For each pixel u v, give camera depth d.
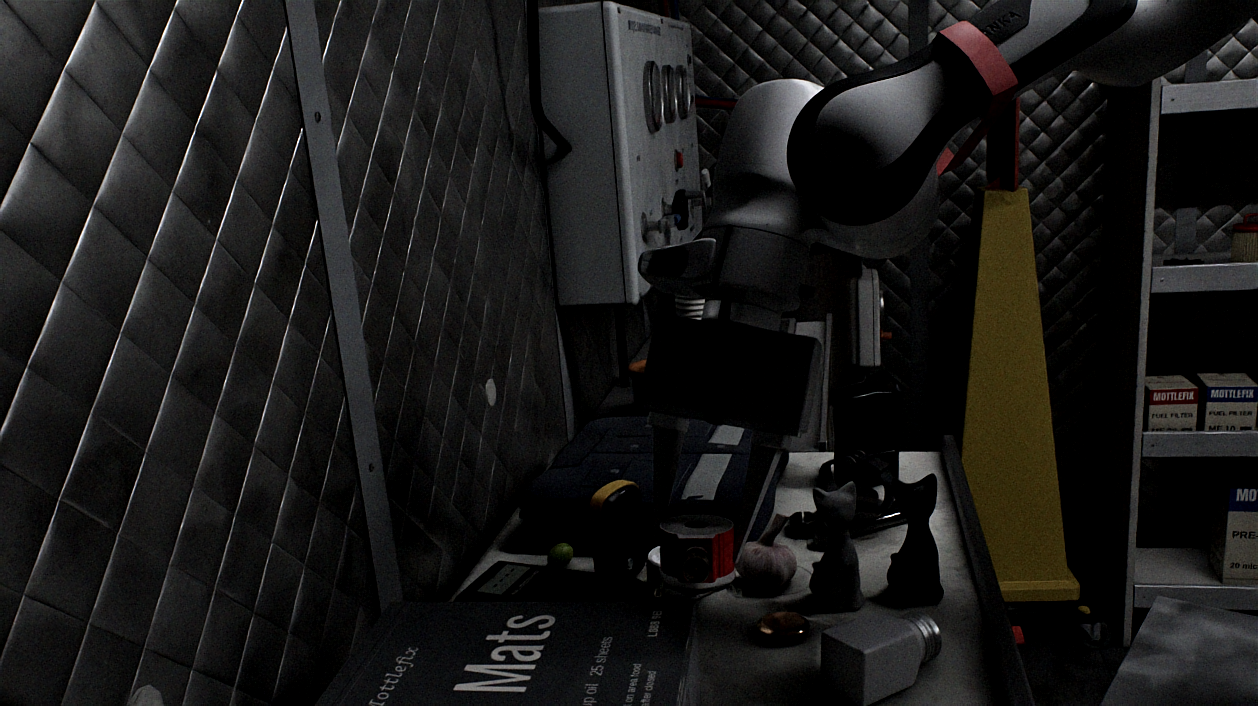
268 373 0.735
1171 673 1.060
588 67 1.352
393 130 0.949
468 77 1.142
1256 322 2.465
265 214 0.736
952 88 0.701
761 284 0.798
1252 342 2.478
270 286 0.741
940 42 0.715
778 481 1.233
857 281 2.322
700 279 0.819
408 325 0.971
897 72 0.713
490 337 1.193
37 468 0.525
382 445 0.912
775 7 2.483
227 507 0.684
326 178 0.820
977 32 0.707
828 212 0.727
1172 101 2.048
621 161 1.378
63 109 0.548
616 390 1.762
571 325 1.543
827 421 1.473
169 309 0.630
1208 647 1.100
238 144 0.705
